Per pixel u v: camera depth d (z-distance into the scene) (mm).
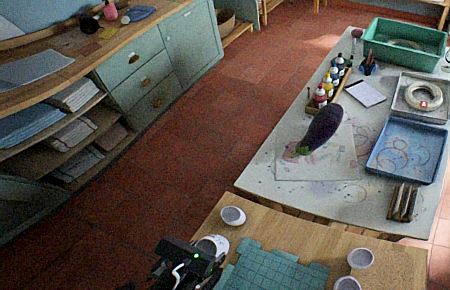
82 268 1174
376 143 1088
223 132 2022
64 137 1277
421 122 1234
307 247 715
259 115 2202
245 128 2077
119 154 1646
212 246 591
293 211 1304
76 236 1263
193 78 2299
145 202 1420
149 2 1935
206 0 2198
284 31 3247
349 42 1740
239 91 2409
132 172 1583
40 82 1135
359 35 1736
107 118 1551
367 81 1455
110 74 1448
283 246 712
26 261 1214
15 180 1129
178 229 1311
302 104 1299
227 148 1902
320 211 857
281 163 1023
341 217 839
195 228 1331
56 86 1121
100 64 1361
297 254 692
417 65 1518
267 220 791
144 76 1746
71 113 1288
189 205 1458
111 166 1586
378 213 855
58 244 1245
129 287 388
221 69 2634
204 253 462
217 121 2107
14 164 1249
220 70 2620
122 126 1682
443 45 1510
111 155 1558
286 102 2340
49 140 1249
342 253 703
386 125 1211
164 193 1496
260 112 2229
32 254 1228
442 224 1442
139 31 1603
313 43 3075
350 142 1130
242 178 948
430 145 1119
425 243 1337
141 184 1519
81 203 1382
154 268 470
